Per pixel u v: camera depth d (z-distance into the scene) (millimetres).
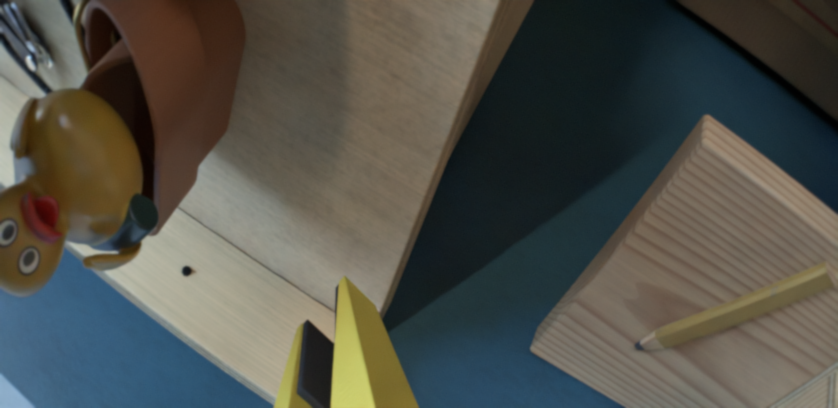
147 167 330
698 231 324
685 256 341
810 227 285
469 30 232
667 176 320
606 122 628
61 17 345
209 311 405
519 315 491
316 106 298
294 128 317
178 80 242
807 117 764
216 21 264
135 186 235
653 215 332
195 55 248
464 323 475
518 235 528
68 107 213
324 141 313
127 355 393
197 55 249
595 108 634
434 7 232
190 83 249
